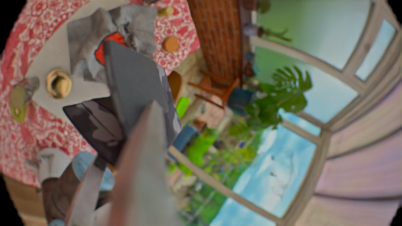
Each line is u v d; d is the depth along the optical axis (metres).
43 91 0.091
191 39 0.369
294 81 0.911
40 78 0.076
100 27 0.131
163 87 0.135
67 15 0.070
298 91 0.907
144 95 0.082
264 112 1.208
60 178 0.083
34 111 0.077
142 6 0.186
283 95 0.965
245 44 1.036
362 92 0.504
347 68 0.530
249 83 1.450
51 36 0.063
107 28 0.140
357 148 0.550
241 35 0.909
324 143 1.119
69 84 0.140
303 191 0.955
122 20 0.162
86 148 0.225
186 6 0.271
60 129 0.148
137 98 0.072
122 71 0.059
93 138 0.062
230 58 1.296
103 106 0.093
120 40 0.196
